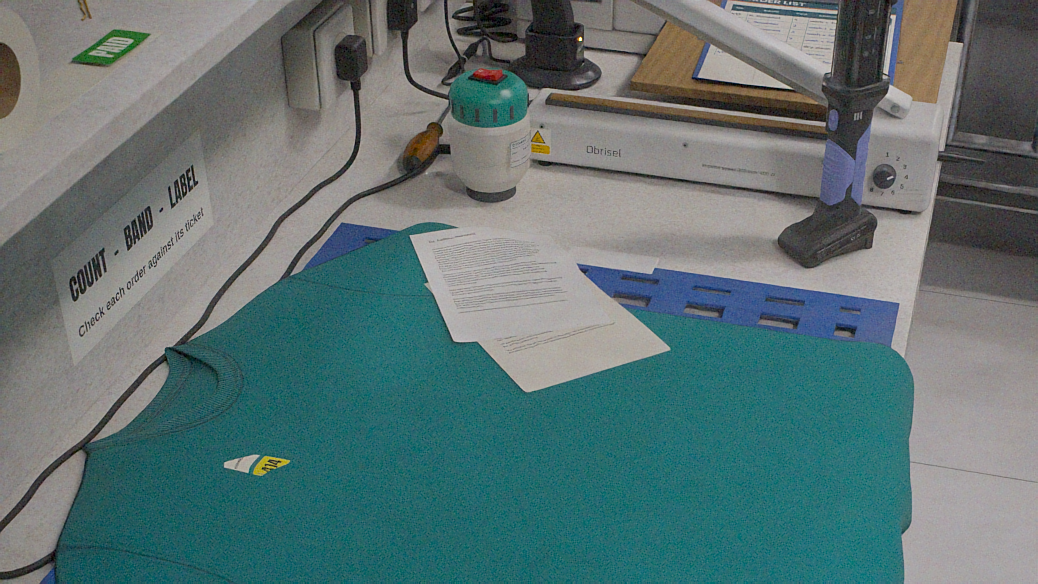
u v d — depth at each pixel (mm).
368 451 1257
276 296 1447
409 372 1351
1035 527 2625
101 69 867
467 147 1598
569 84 1880
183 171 1417
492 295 1458
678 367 1367
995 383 2977
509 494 1216
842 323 1442
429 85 1891
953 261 3358
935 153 1594
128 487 1208
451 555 1155
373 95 1842
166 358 1387
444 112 1775
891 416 1317
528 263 1503
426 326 1413
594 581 1135
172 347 1386
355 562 1146
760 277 1533
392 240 1542
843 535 1176
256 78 1532
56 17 928
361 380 1340
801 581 1137
